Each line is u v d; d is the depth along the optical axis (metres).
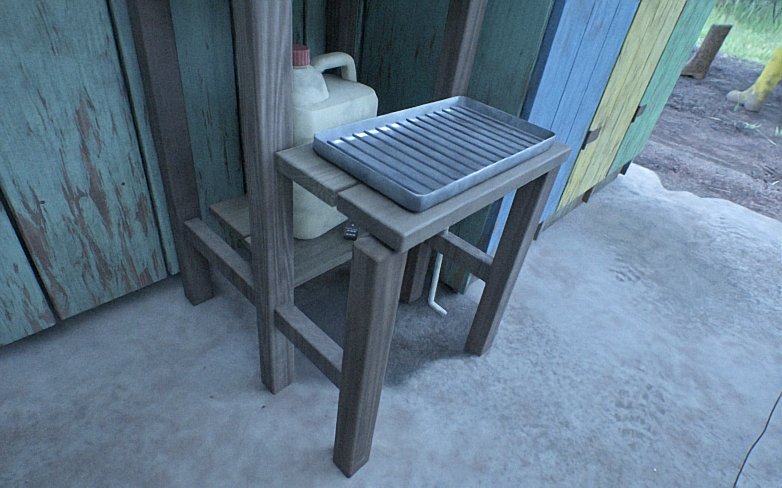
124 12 0.627
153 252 0.847
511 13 0.715
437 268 0.924
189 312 0.903
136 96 0.692
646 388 0.898
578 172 1.148
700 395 0.901
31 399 0.717
